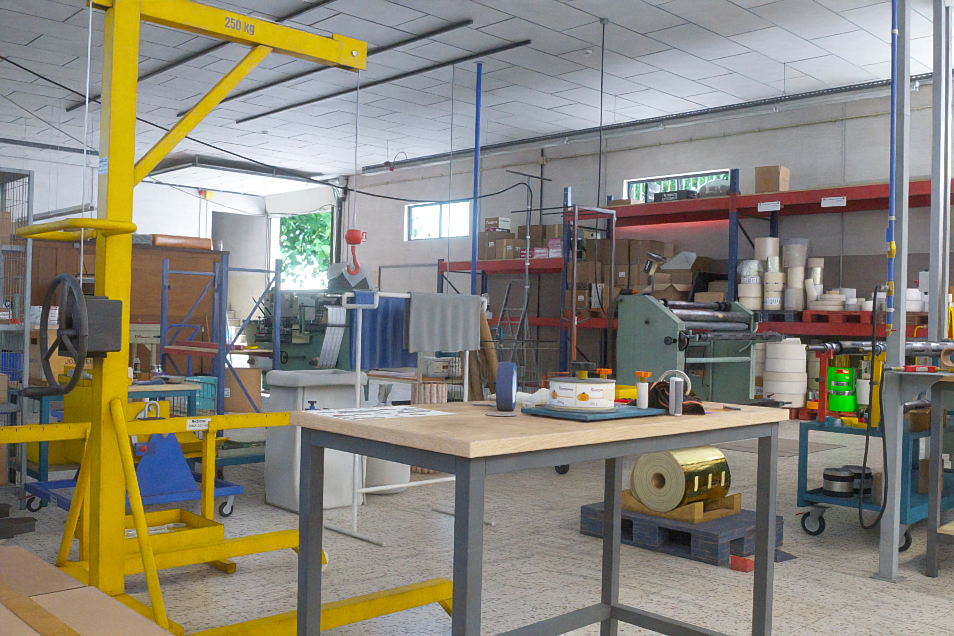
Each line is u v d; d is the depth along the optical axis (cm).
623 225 1408.4
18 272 1294.2
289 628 261.7
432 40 985.3
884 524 389.2
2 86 1223.5
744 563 396.6
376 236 1876.1
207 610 326.0
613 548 281.4
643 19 897.8
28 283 478.2
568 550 428.8
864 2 826.9
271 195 2131.1
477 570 168.6
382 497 544.4
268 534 362.6
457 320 468.4
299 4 880.5
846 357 1092.7
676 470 434.6
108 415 268.5
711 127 1312.7
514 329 1588.1
